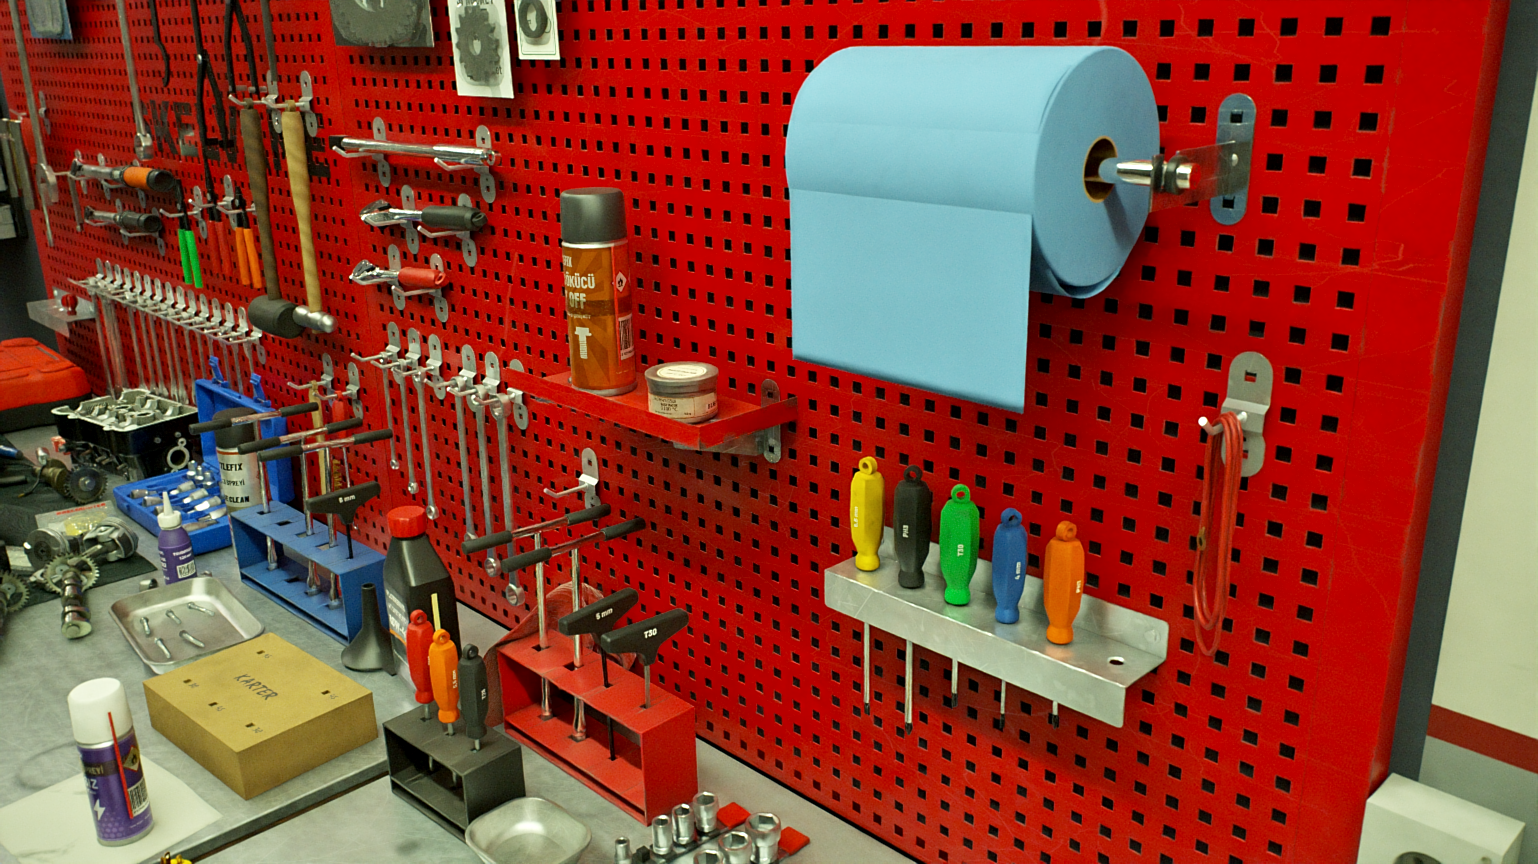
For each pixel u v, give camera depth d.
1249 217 0.822
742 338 1.210
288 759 1.353
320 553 1.669
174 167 2.159
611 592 1.487
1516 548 0.786
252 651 1.516
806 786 1.306
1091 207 0.798
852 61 0.874
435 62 1.484
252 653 1.511
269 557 1.832
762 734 1.397
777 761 1.368
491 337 1.609
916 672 1.148
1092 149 0.815
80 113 2.444
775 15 1.079
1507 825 0.821
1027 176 0.749
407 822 1.283
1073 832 1.058
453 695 1.257
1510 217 0.744
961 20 0.945
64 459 2.400
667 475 1.350
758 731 1.401
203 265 2.171
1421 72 0.728
